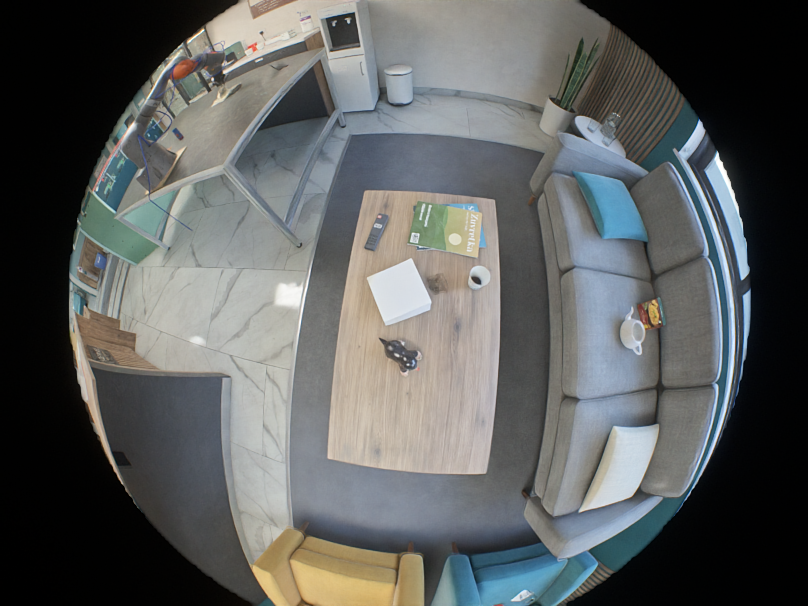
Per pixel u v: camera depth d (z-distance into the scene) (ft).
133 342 4.014
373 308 2.696
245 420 3.659
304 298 4.231
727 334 0.999
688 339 1.623
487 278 2.538
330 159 5.161
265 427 3.633
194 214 5.087
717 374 0.922
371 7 2.755
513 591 1.365
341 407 2.422
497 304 2.659
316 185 4.947
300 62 2.796
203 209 5.094
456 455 2.245
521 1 1.794
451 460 2.232
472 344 2.557
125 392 1.317
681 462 0.971
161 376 2.129
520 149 5.101
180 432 2.279
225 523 2.429
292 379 3.855
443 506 3.190
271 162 5.316
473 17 2.902
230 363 3.958
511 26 2.884
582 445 2.121
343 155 5.149
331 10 2.243
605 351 2.390
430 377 2.483
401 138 5.240
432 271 2.784
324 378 3.859
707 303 1.314
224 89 2.601
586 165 2.859
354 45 3.480
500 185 4.763
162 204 4.768
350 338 2.617
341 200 4.769
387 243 2.897
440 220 2.922
